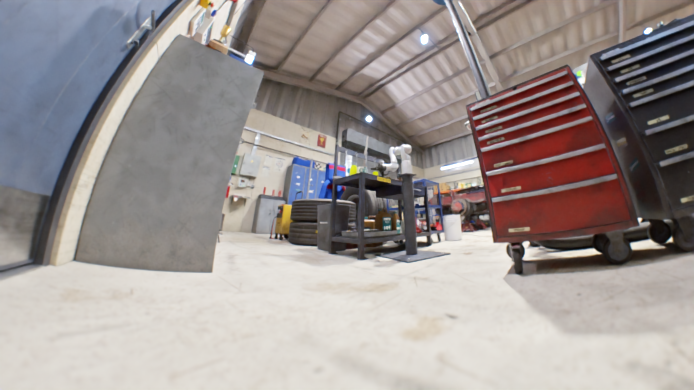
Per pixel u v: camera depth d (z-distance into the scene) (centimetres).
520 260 75.3
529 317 38.5
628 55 62.9
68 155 33.9
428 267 112.0
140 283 41.5
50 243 23.8
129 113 63.8
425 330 40.9
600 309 31.2
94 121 43.5
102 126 47.4
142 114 68.5
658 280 30.5
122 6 39.6
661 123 49.9
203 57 98.3
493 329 36.9
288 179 479.9
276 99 555.9
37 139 20.3
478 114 115.1
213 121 96.3
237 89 111.6
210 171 88.8
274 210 410.8
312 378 23.7
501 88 651.7
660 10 306.7
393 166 209.4
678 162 42.8
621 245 53.8
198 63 95.4
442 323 43.7
